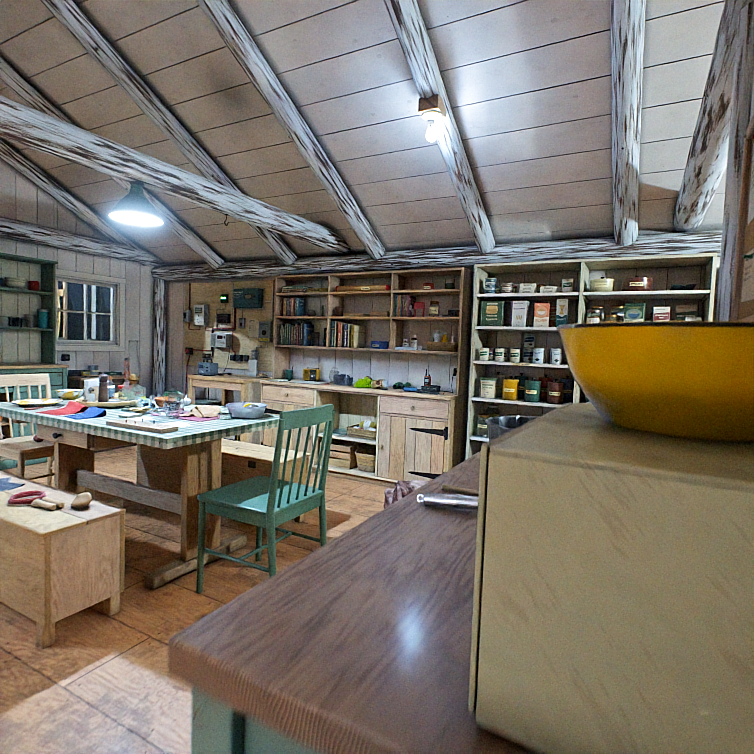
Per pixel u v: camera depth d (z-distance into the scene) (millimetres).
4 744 1363
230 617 461
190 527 2401
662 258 3030
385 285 4115
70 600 1833
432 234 3948
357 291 4213
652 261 3138
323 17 2543
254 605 483
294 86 2979
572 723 302
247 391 4577
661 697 277
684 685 271
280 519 2073
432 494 803
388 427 3935
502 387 3769
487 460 326
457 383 3805
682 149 2718
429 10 2380
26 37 3148
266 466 2897
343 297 4563
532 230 3614
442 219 3751
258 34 2723
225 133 3490
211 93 3200
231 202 3143
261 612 471
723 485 260
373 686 375
